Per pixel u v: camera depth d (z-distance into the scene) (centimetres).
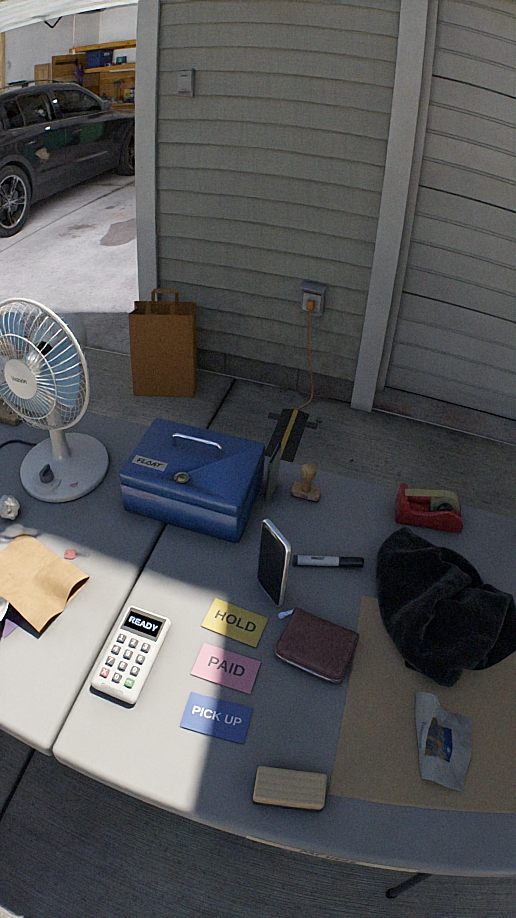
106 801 121.3
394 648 83.6
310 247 230.0
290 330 257.8
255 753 69.1
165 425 109.6
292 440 244.5
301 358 264.6
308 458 236.7
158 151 221.4
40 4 281.9
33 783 121.3
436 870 54.9
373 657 82.2
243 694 76.5
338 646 81.3
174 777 65.3
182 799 62.8
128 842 112.8
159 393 265.4
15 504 98.5
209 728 71.5
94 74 882.7
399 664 81.2
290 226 226.3
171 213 238.0
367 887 105.6
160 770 65.9
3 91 429.3
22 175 458.5
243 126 205.3
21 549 93.4
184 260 250.9
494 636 79.3
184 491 95.6
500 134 189.9
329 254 229.1
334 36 170.3
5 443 116.4
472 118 190.3
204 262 248.6
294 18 169.0
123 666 75.8
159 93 203.1
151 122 210.0
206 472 99.6
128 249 433.4
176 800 62.6
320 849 58.2
